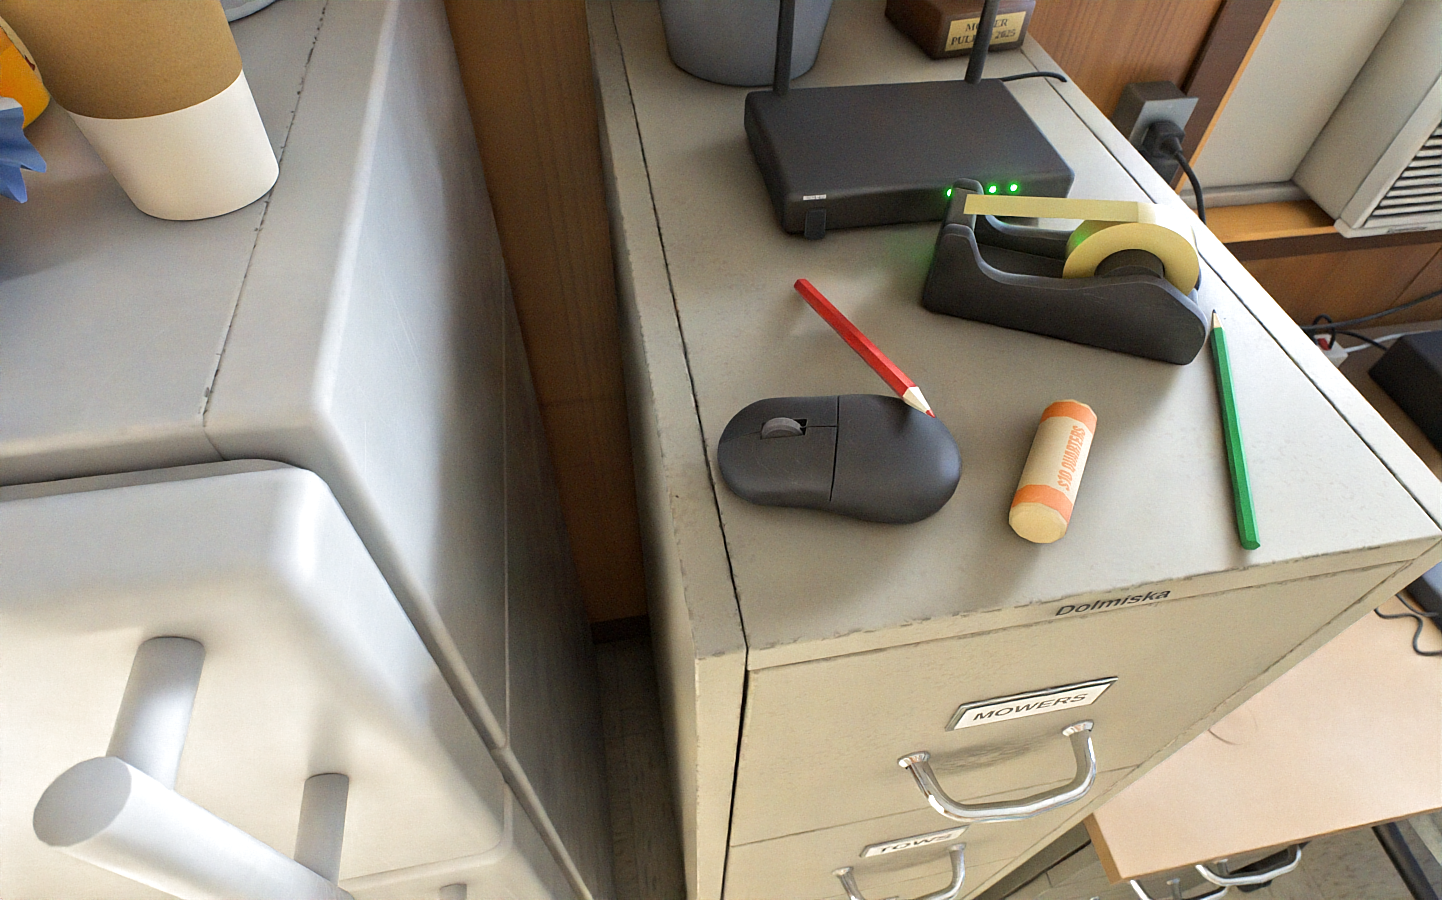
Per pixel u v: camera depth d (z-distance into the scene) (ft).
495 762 1.614
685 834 2.838
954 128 1.750
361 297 1.083
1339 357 4.166
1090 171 1.875
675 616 1.481
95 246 1.050
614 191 1.899
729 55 1.973
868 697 1.309
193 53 0.959
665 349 1.437
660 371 1.402
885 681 1.267
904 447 1.163
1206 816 2.781
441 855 1.530
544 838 2.319
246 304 0.992
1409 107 3.166
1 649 0.753
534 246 3.038
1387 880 4.902
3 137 0.898
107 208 1.102
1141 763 2.116
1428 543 1.258
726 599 1.125
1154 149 2.949
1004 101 1.836
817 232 1.625
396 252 1.306
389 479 1.108
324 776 1.120
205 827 0.762
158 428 0.866
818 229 1.621
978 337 1.493
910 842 2.275
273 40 1.429
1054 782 2.079
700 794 1.548
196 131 1.011
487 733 1.654
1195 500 1.272
